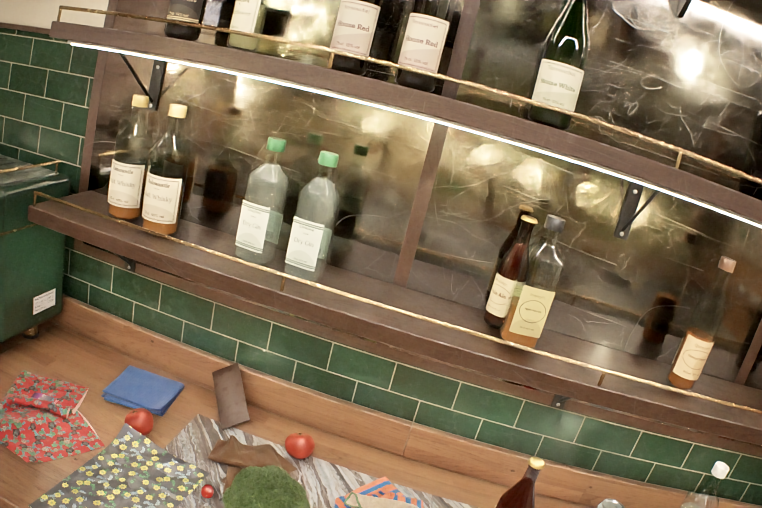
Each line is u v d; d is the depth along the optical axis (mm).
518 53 1074
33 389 1142
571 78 928
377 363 1288
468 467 1283
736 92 993
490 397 1253
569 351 1094
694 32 985
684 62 1005
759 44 957
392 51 1123
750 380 1116
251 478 867
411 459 1309
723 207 844
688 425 939
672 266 1104
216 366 1356
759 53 961
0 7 1286
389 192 1192
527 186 1132
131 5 1209
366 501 1083
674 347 1140
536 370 975
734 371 1121
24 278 1192
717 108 1010
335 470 1202
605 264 1134
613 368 1058
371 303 1012
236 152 1239
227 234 1277
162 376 1354
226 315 1339
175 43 969
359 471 1221
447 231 1186
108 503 912
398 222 1203
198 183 1275
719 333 1111
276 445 1235
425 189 1175
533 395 1230
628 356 1140
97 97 1279
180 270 1071
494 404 1255
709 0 961
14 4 1275
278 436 1273
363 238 1226
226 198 1269
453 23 1086
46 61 1290
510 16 1060
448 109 904
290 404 1337
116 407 1196
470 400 1265
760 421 942
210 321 1353
